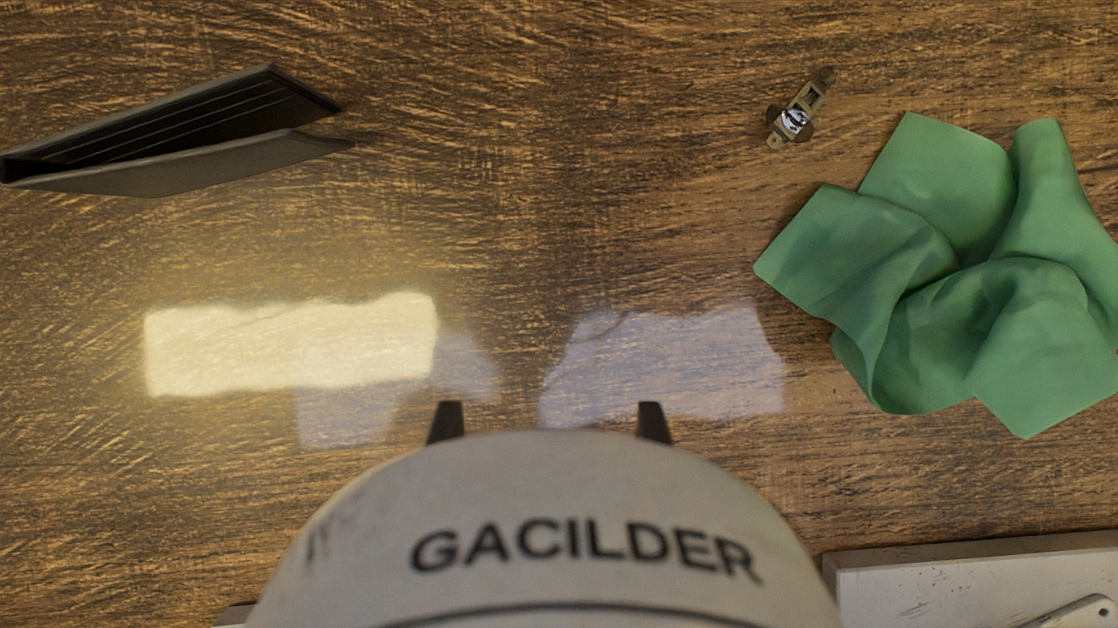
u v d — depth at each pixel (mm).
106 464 290
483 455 70
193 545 298
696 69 272
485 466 68
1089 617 297
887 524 311
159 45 262
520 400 293
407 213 277
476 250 281
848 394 299
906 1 272
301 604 57
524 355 290
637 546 57
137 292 278
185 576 300
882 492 308
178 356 283
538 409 294
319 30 264
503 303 285
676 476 69
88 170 199
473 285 283
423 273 282
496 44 267
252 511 296
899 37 274
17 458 287
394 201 276
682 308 289
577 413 295
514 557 55
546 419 295
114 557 297
